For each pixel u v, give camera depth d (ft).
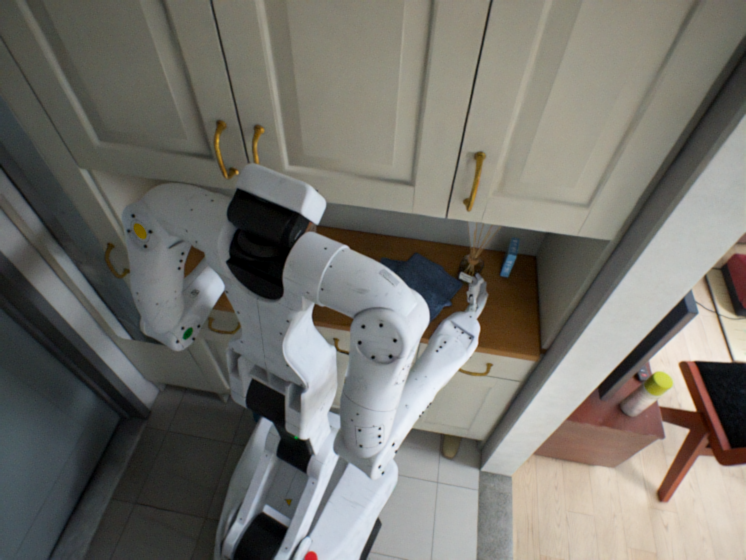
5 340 4.640
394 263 4.814
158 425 6.796
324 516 4.965
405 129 2.678
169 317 2.997
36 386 5.128
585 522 6.095
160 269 2.737
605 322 3.358
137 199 4.096
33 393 5.101
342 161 2.932
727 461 5.177
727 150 2.175
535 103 2.417
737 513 6.188
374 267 2.229
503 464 6.103
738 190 2.329
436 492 6.293
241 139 2.926
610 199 2.788
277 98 2.672
